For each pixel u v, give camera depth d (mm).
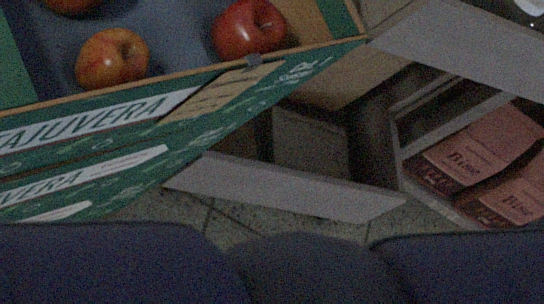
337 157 1725
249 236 1705
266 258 52
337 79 1680
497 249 55
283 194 1626
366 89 1711
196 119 1188
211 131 1294
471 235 57
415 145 1732
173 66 1129
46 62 1032
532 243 56
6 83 885
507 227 1855
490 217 1839
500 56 1247
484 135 1691
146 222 53
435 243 55
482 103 1602
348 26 1135
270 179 1570
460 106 1650
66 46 1049
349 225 1827
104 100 951
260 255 52
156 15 1123
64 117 950
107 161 1193
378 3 1206
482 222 1860
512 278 53
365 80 1681
